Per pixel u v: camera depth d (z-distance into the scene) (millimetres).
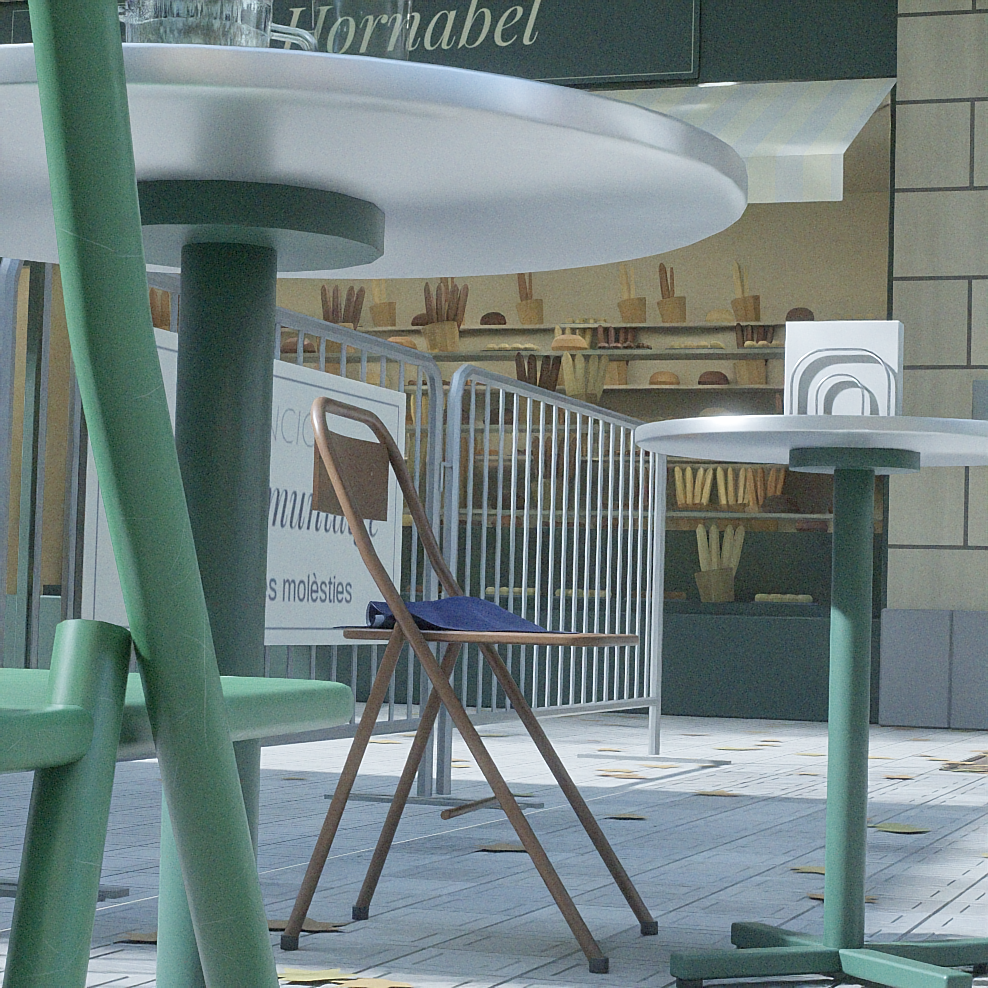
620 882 3584
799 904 4006
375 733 5522
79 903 625
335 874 4259
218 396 1340
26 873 628
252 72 1078
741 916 3824
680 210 1341
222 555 1336
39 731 606
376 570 3291
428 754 5849
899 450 3136
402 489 3688
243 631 1340
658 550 7891
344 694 877
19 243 1535
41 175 1286
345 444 3526
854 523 3178
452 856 4633
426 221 1404
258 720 778
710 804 6109
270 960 709
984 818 5891
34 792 638
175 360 4517
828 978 3183
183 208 1286
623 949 3410
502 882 4212
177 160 1232
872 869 4605
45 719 612
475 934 3522
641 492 7685
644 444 3184
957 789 6947
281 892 3972
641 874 4407
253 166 1243
